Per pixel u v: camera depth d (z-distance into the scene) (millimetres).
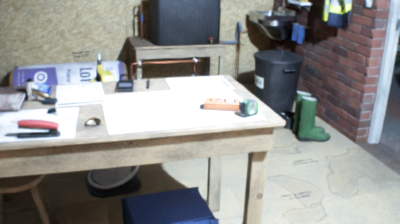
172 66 4387
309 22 3783
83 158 1348
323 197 2462
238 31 4423
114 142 1362
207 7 3685
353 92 3214
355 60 3155
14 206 2216
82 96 1695
